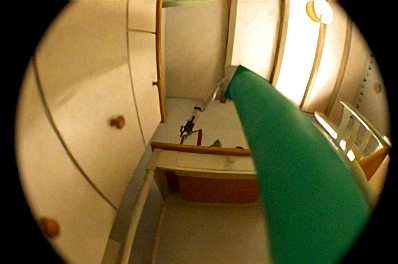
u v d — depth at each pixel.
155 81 0.533
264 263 0.505
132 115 0.382
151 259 0.485
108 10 0.156
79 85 0.161
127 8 0.213
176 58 1.907
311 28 1.290
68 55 0.116
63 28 0.081
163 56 1.823
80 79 0.160
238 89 0.359
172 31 1.634
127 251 0.272
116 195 0.297
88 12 0.111
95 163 0.224
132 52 0.312
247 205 0.804
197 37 1.692
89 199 0.192
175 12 1.439
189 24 1.565
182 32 1.646
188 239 0.656
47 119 0.103
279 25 1.416
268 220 0.123
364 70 1.286
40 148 0.091
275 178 0.134
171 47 1.795
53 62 0.091
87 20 0.120
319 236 0.058
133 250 0.540
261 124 0.202
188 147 0.638
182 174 0.586
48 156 0.106
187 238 0.660
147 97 0.477
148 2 0.289
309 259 0.050
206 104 1.208
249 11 1.361
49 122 0.108
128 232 0.322
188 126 1.225
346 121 0.527
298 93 2.076
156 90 0.561
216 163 0.602
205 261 0.545
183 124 1.644
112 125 0.281
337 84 1.714
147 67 0.432
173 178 0.804
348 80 1.637
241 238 0.662
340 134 0.608
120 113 0.315
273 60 1.796
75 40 0.117
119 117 0.274
